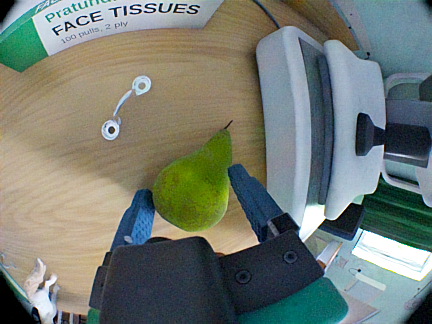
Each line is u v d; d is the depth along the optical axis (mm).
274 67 117
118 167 103
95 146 91
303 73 106
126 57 91
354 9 113
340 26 193
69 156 78
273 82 124
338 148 116
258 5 143
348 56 91
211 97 135
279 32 101
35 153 55
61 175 74
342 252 982
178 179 81
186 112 125
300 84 106
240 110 152
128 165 107
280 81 117
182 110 123
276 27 165
